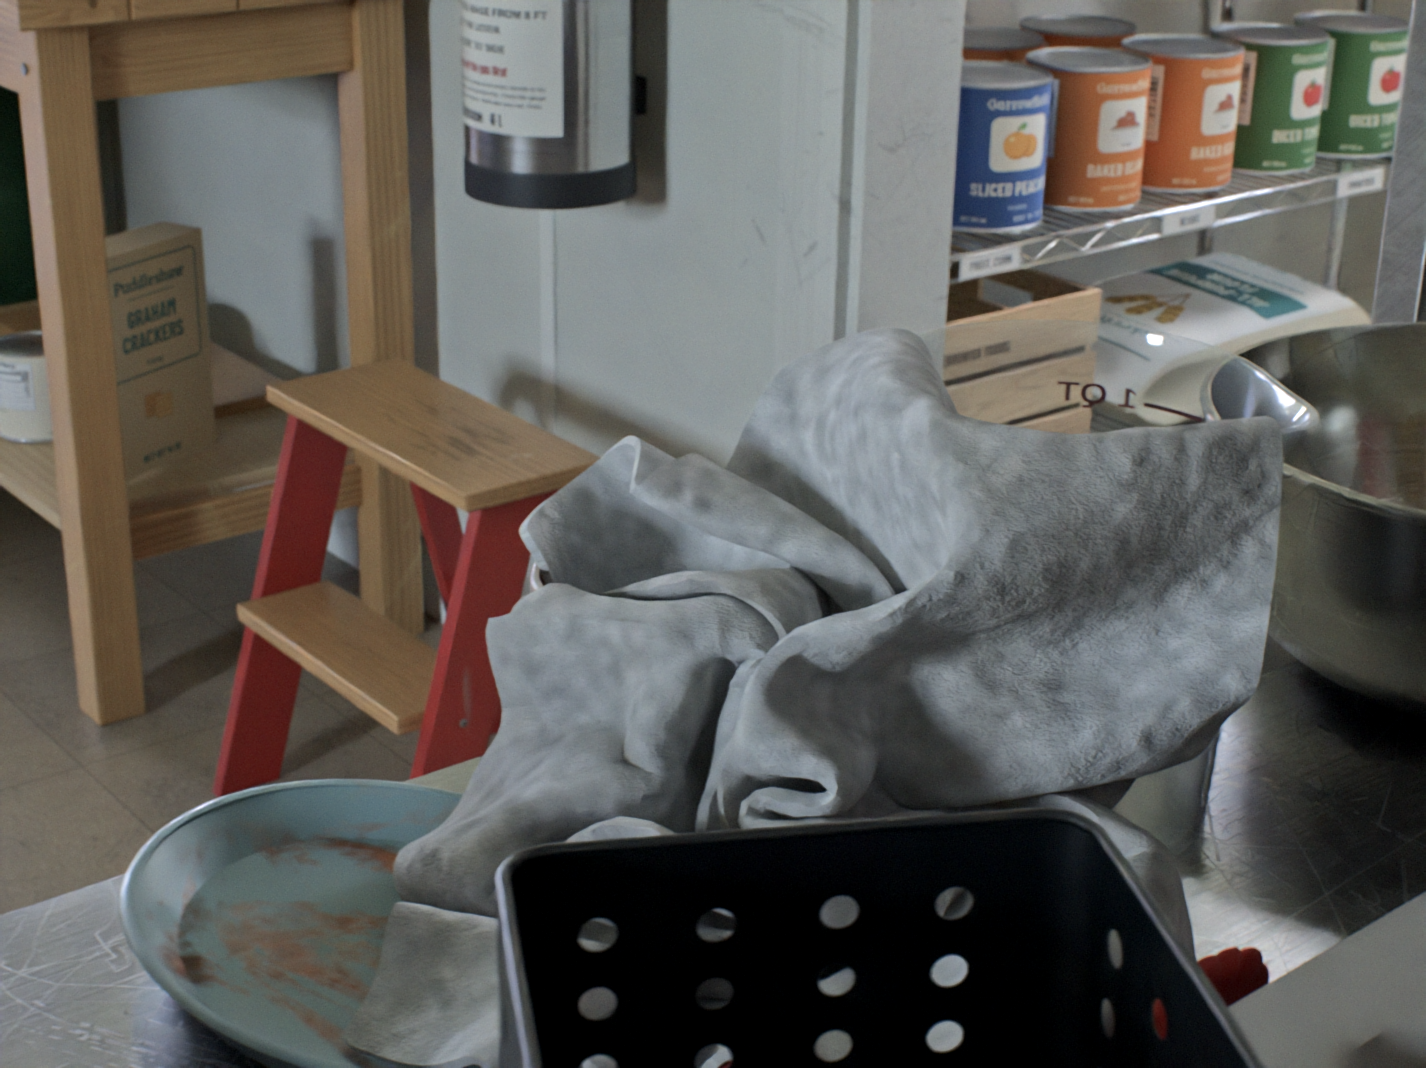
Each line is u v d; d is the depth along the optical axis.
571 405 2.593
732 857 0.370
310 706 2.709
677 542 0.672
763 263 2.254
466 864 0.577
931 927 0.382
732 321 2.315
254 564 3.107
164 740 2.621
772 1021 0.384
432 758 2.199
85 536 2.559
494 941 0.547
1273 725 0.734
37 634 2.885
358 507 2.847
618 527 0.671
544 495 2.249
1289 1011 0.527
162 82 2.467
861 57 2.071
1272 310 3.184
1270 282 3.291
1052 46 2.979
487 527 2.153
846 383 0.642
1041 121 2.668
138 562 3.107
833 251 2.139
